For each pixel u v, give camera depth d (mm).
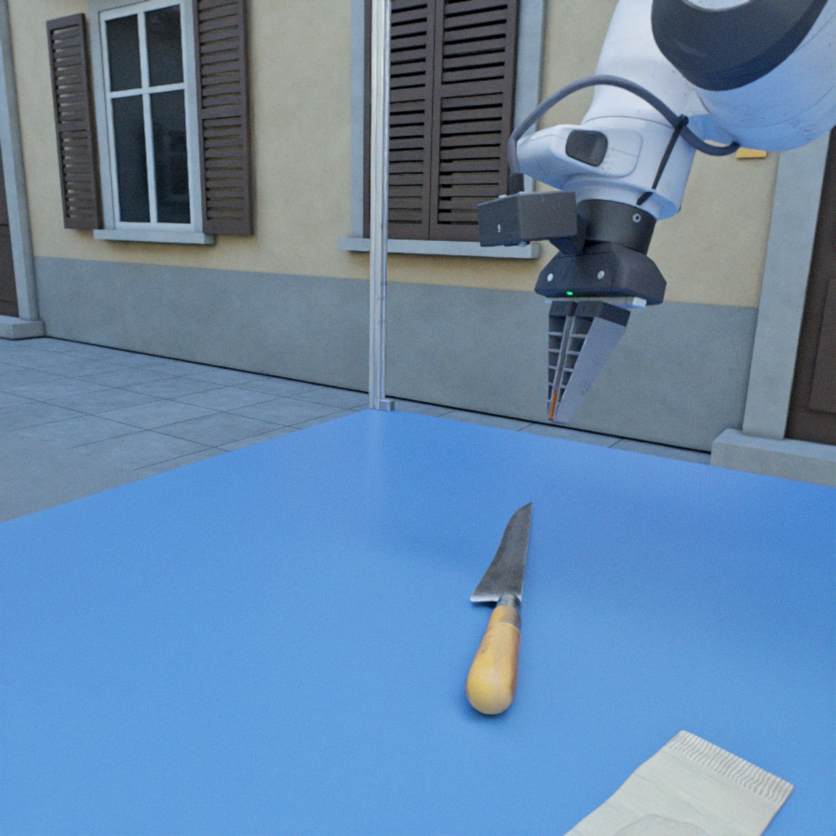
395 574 634
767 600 605
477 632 546
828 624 569
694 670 505
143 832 359
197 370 5359
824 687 489
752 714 459
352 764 408
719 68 426
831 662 518
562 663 509
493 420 4143
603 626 558
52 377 4995
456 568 648
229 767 403
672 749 423
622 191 534
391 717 448
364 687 477
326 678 485
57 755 409
